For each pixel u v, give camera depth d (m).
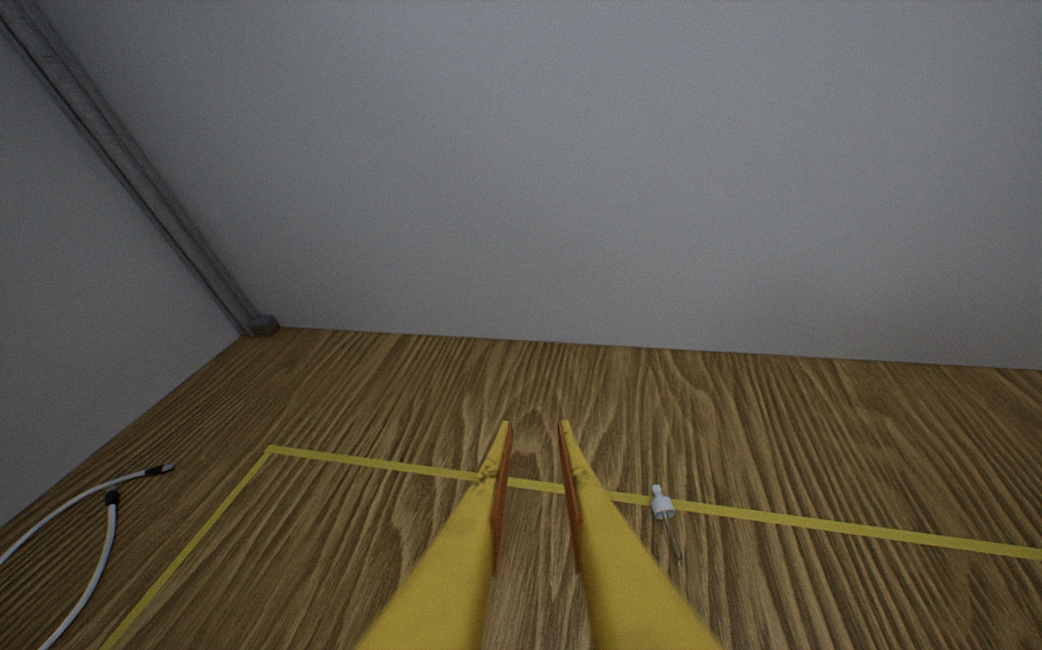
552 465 0.520
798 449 0.508
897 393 0.567
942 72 0.382
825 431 0.526
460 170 0.541
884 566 0.394
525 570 0.419
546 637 0.371
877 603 0.370
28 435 0.535
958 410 0.535
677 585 0.396
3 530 0.511
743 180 0.482
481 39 0.435
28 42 0.495
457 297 0.700
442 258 0.648
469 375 0.676
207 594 0.427
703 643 0.056
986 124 0.402
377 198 0.595
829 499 0.453
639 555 0.075
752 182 0.481
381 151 0.544
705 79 0.421
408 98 0.491
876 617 0.362
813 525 0.431
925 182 0.447
